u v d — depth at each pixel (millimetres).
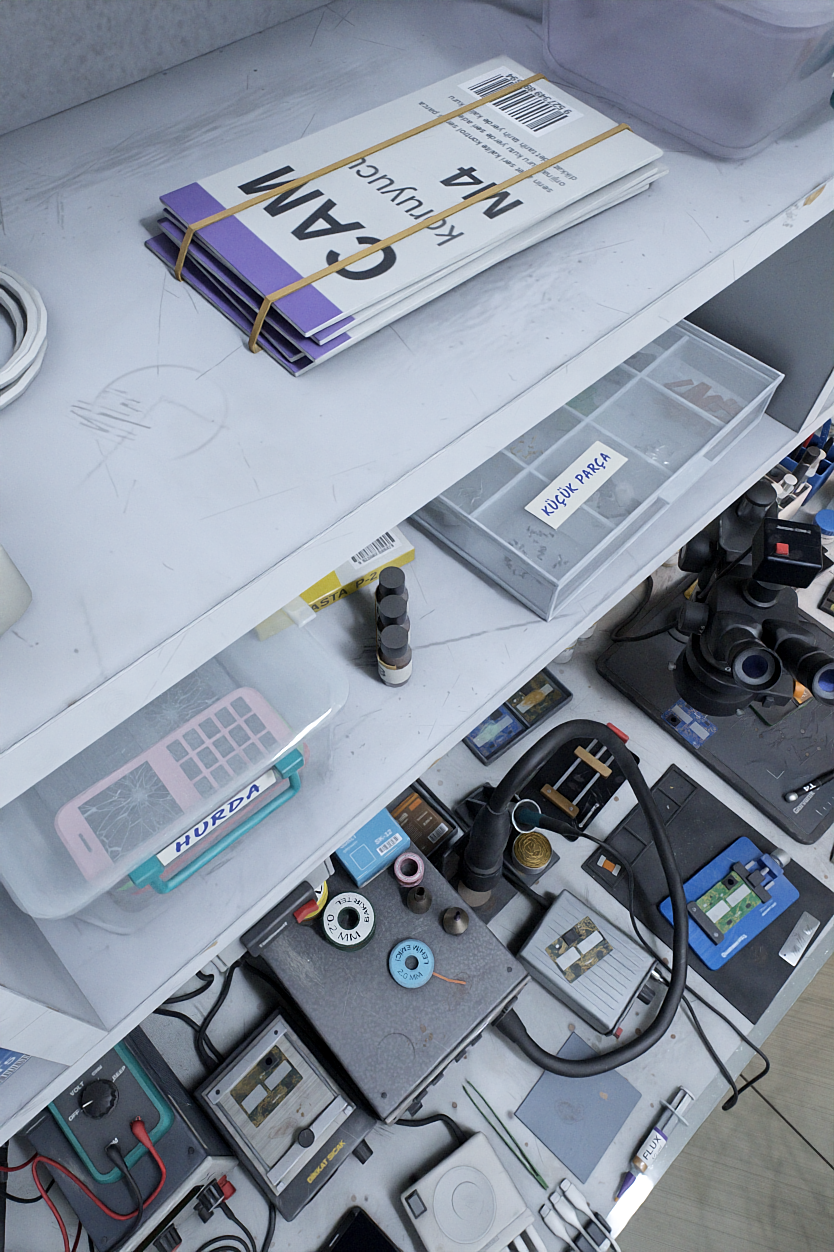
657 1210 1483
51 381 262
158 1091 767
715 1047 937
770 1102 1571
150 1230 727
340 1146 850
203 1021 944
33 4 314
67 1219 851
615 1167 878
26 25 316
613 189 302
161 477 243
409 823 1051
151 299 283
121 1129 735
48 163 323
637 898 1016
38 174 319
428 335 276
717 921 989
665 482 489
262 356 270
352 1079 879
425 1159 879
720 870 1026
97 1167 721
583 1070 895
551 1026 945
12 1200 781
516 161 302
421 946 849
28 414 255
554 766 1097
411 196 290
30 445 248
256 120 341
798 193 318
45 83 332
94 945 391
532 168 299
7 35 314
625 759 851
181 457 247
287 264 271
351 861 855
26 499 238
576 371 277
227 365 267
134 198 313
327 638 478
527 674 476
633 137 310
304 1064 883
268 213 284
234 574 225
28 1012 299
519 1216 823
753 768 1091
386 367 268
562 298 286
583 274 293
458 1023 822
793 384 545
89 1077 756
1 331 274
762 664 753
